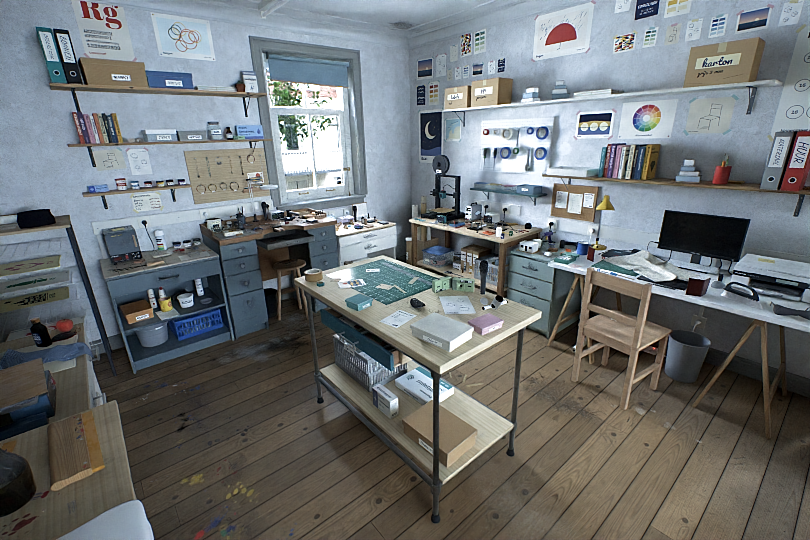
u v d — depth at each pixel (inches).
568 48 122.89
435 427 61.78
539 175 140.87
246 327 134.24
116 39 111.18
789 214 92.91
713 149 101.07
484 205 162.08
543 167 137.98
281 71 145.16
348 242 151.48
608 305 132.28
